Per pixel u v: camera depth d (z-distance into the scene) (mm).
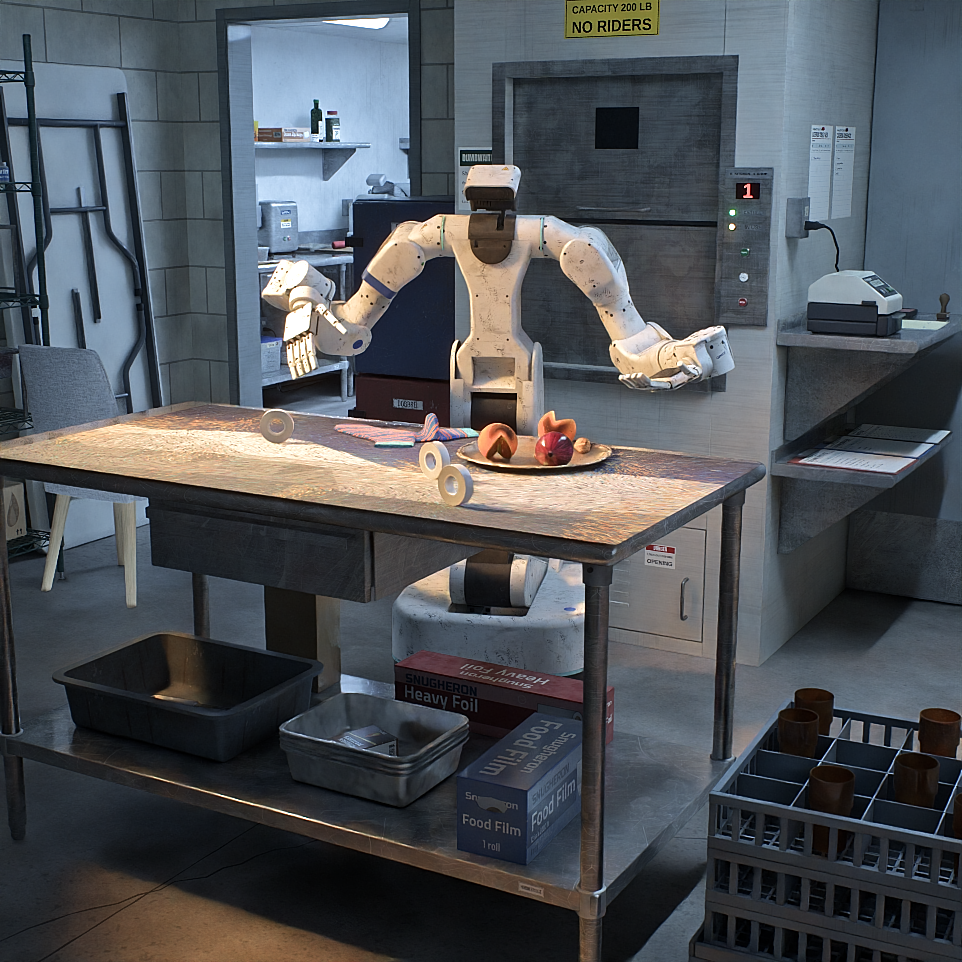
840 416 4815
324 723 3082
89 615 4856
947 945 2357
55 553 5095
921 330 4223
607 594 2421
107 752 3125
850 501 4281
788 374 4300
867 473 4120
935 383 4843
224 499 2723
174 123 6198
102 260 5768
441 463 2760
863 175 4782
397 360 5105
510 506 2584
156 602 4997
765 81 4030
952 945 2354
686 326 4340
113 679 3376
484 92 4459
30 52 4858
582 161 4403
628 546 2389
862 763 2745
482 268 3536
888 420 4944
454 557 2907
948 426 4849
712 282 4274
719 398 4273
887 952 2544
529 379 3609
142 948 2827
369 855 3202
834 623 4782
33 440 3173
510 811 2623
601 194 4393
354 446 3108
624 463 2942
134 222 5897
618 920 2932
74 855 3200
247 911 2965
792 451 4394
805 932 2465
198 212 6292
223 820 3369
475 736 3212
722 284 4190
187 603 4986
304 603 3427
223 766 3054
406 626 3678
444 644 3648
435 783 2944
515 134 4495
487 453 2938
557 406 4542
